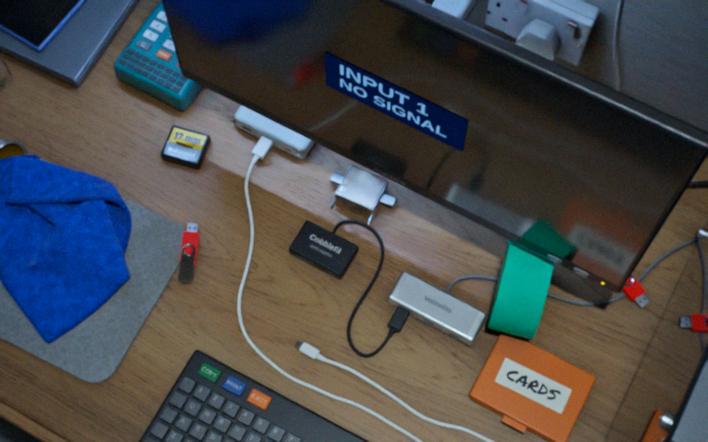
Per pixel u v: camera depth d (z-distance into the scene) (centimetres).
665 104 133.2
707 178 133.7
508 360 122.9
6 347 125.7
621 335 125.8
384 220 131.7
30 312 126.5
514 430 121.5
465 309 124.8
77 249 126.5
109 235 127.7
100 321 126.5
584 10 124.2
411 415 122.2
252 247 130.1
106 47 141.3
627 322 126.4
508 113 94.9
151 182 134.0
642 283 128.3
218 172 134.4
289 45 105.1
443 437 121.2
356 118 110.8
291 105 116.1
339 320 126.7
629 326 126.2
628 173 93.1
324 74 106.4
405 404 122.4
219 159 135.2
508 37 138.4
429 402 122.8
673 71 127.1
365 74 102.1
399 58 96.6
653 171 90.8
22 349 125.6
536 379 122.0
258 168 134.6
